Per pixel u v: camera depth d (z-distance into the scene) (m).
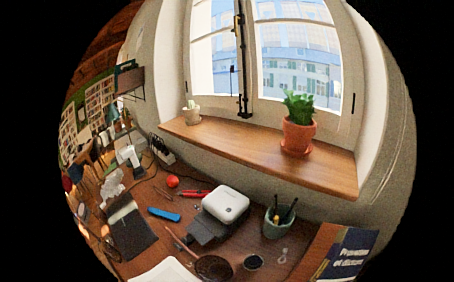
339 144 0.414
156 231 0.328
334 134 0.416
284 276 0.194
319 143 0.454
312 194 0.335
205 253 0.287
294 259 0.243
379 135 0.159
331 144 0.442
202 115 0.804
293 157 0.389
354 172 0.287
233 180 0.527
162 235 0.320
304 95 0.373
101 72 1.694
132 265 0.142
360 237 0.115
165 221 0.377
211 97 0.693
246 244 0.320
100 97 2.079
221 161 0.518
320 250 0.185
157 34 0.452
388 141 0.129
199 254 0.281
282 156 0.399
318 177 0.303
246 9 0.324
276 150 0.430
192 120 0.659
